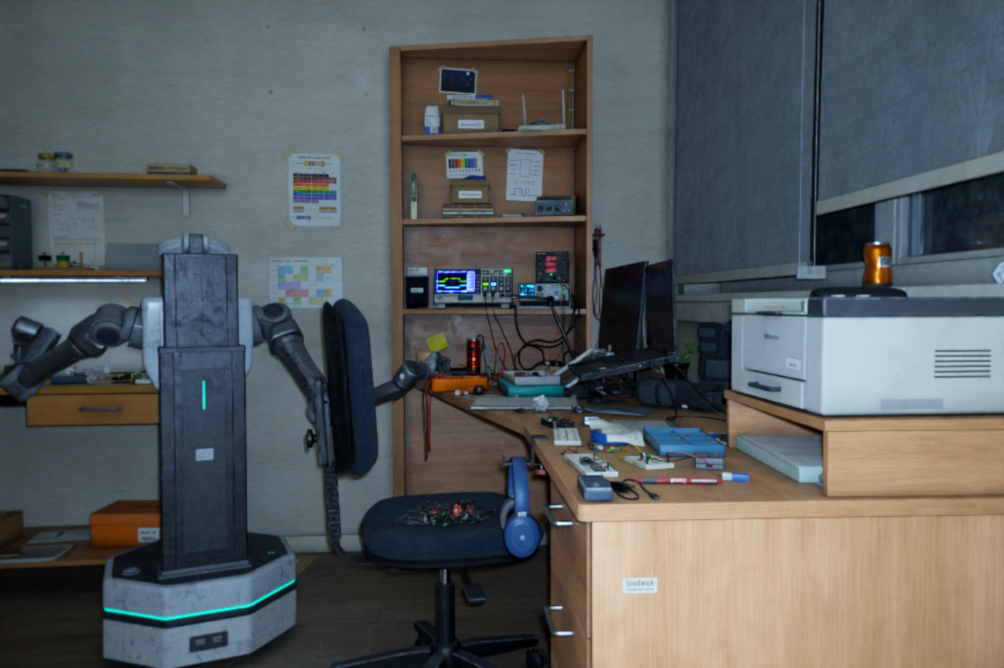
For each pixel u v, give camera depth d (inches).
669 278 78.72
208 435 90.14
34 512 126.88
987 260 66.96
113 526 113.38
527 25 129.69
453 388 103.49
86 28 124.58
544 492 132.20
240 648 89.11
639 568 45.67
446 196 129.01
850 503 46.39
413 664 81.34
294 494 129.85
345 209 128.64
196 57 125.97
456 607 106.29
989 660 47.48
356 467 73.75
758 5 95.96
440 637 81.11
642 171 132.09
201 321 90.05
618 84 131.20
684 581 45.90
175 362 88.53
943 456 47.53
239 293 127.90
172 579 88.44
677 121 128.05
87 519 127.54
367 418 71.32
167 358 88.18
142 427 127.60
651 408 86.48
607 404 89.97
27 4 123.81
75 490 127.22
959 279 70.47
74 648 95.05
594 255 126.73
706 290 129.70
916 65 64.30
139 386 105.48
